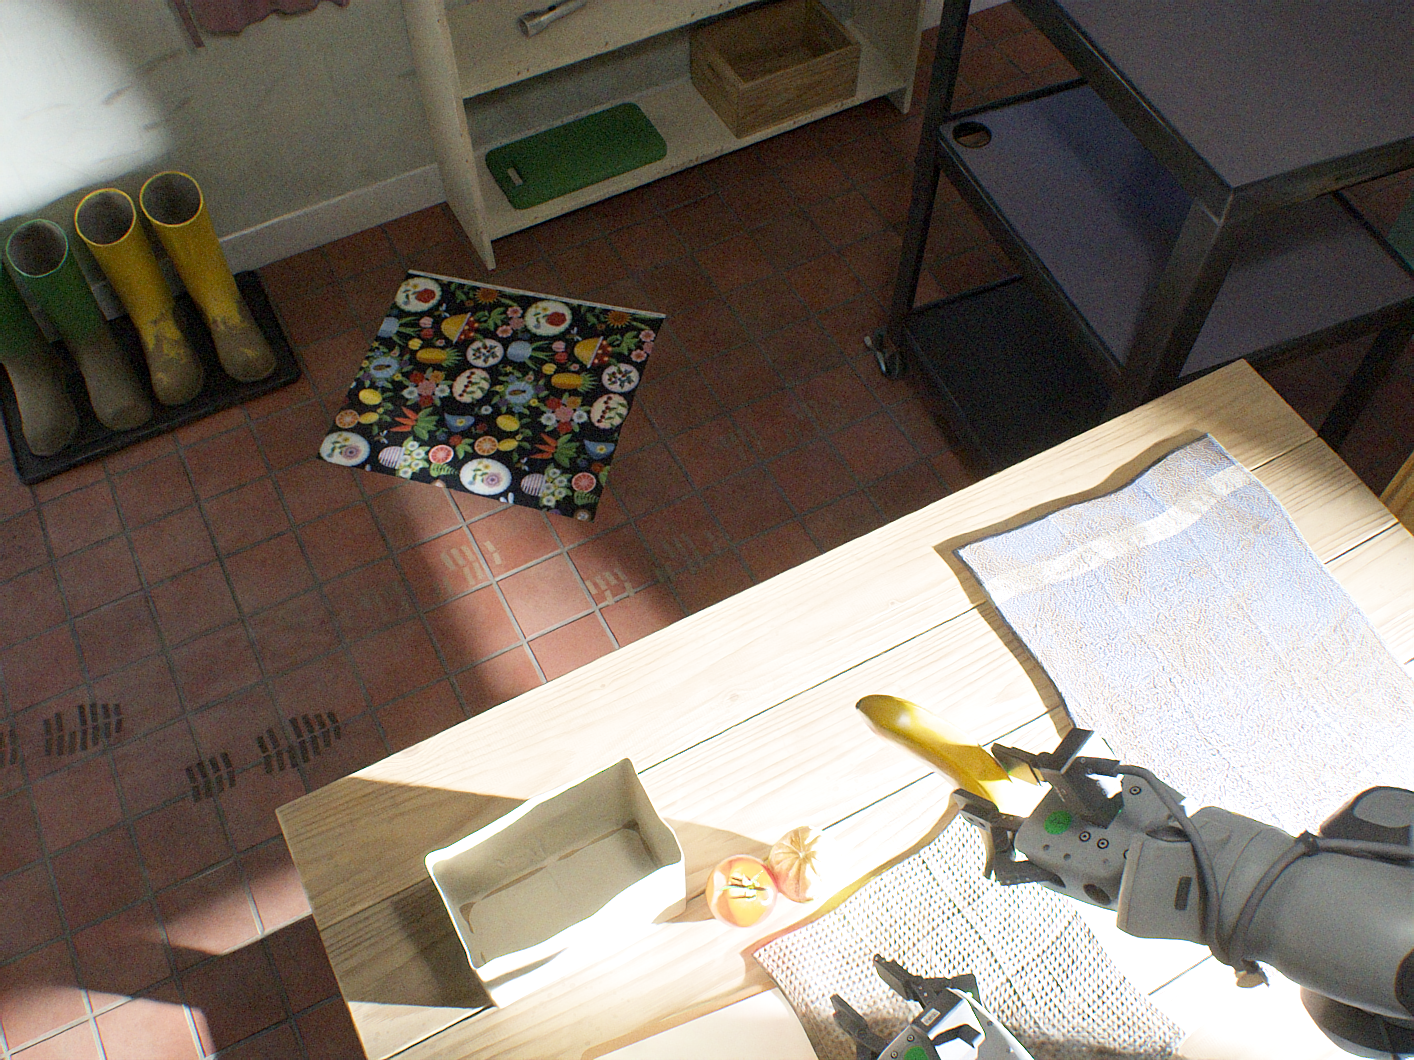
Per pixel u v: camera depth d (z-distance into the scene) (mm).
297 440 2657
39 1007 2029
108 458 2640
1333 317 1908
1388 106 1599
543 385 2728
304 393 2726
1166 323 1696
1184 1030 1171
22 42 2281
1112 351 1868
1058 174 2085
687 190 3052
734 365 2751
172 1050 1994
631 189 3057
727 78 2907
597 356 2770
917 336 2527
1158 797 871
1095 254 1985
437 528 2531
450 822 1298
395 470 2610
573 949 1153
